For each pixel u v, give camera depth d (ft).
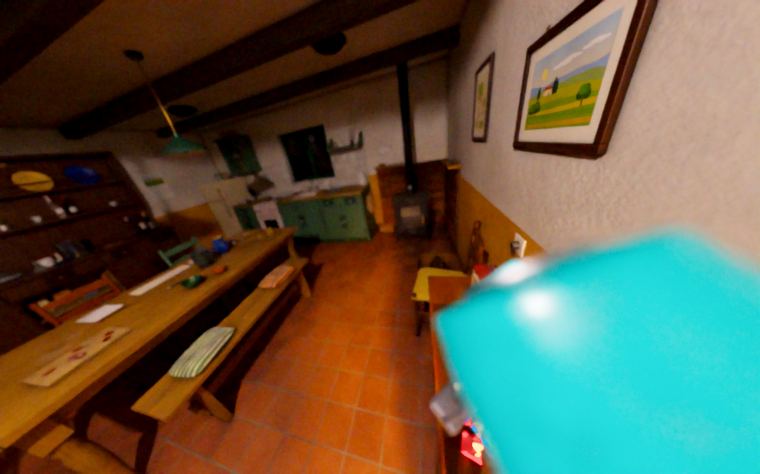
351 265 8.840
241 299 7.939
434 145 9.544
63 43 3.782
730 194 0.854
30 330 6.259
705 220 0.933
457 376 0.205
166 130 10.332
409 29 5.565
